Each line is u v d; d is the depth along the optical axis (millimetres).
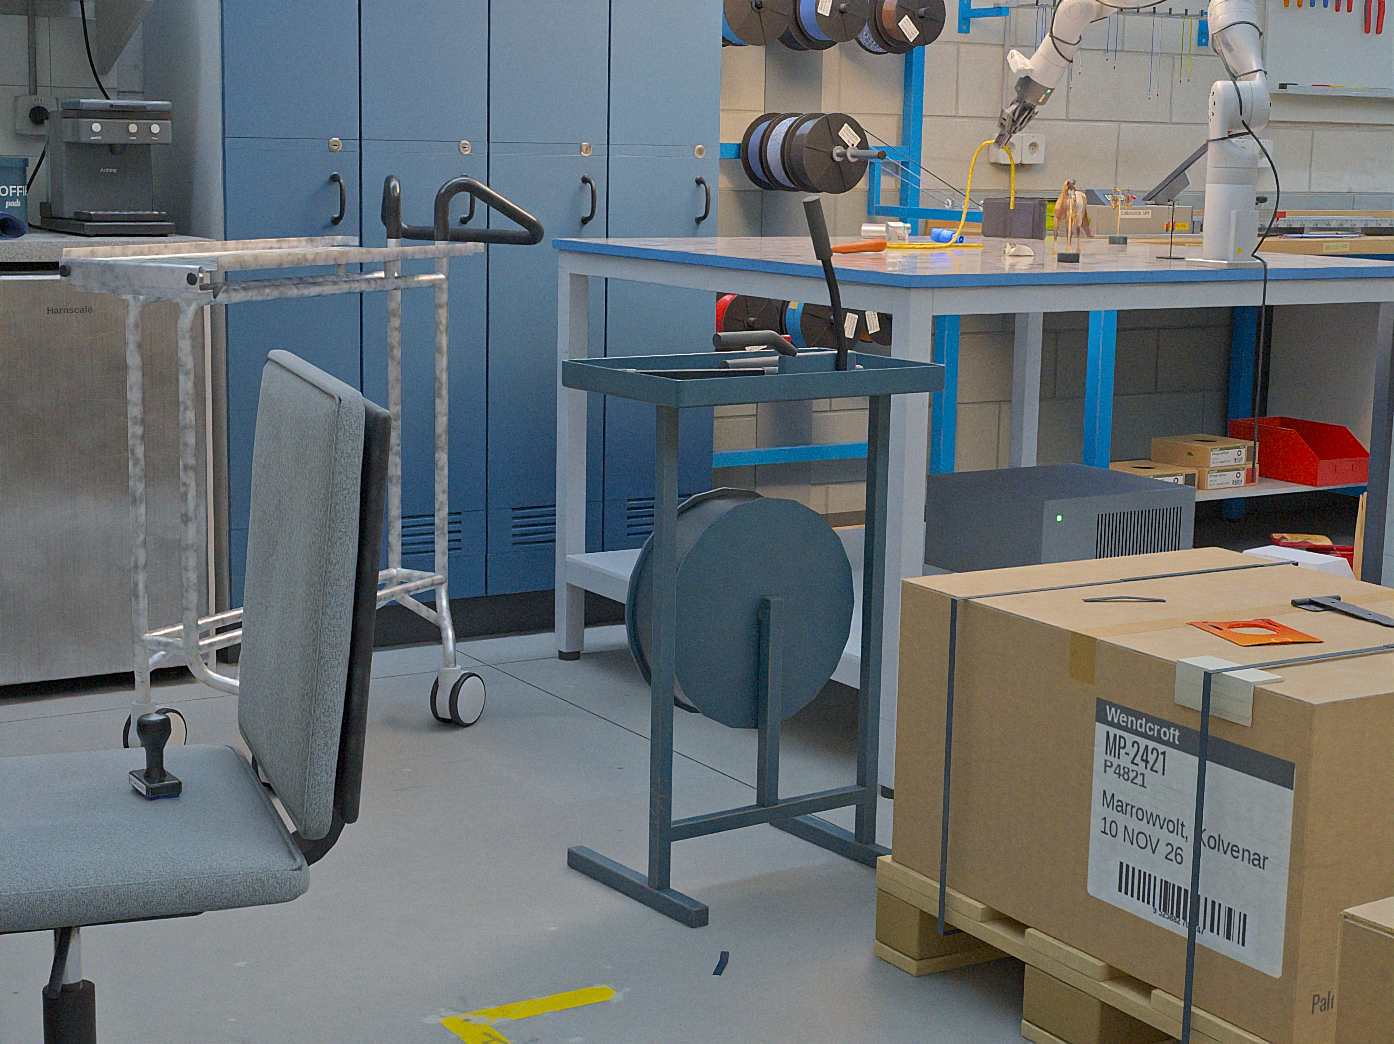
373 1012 2914
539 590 5172
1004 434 6450
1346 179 7032
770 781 3416
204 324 4543
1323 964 2489
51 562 4411
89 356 4387
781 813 3439
